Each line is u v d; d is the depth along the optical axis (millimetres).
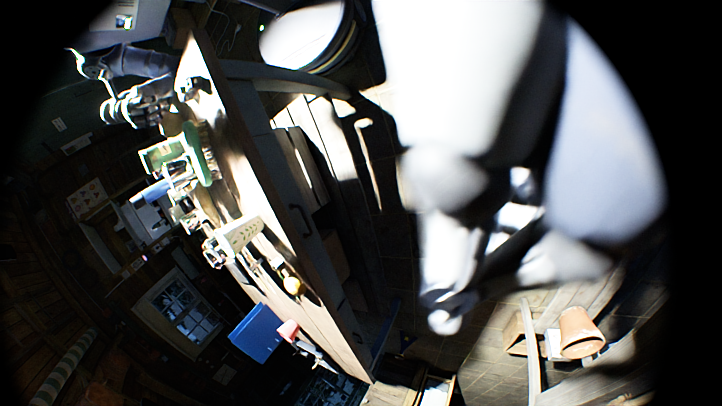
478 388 1758
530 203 476
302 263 428
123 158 965
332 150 699
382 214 1056
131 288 1347
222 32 439
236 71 222
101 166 752
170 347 1763
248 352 864
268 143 355
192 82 159
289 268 475
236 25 396
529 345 537
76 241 690
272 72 293
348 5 191
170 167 291
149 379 1171
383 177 882
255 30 429
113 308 1054
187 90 169
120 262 1213
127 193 1169
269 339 981
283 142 623
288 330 822
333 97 580
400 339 1975
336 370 1110
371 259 1046
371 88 560
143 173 1199
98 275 962
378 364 3107
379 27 310
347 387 5636
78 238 709
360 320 2195
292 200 446
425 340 1696
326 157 741
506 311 885
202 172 308
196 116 249
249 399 2440
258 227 382
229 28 414
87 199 733
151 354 1412
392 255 1228
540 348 695
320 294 495
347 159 697
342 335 616
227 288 2093
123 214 1168
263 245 474
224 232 316
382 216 1062
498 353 1149
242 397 2499
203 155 289
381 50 397
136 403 803
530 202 474
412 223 974
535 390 366
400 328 1809
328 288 620
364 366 836
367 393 2061
